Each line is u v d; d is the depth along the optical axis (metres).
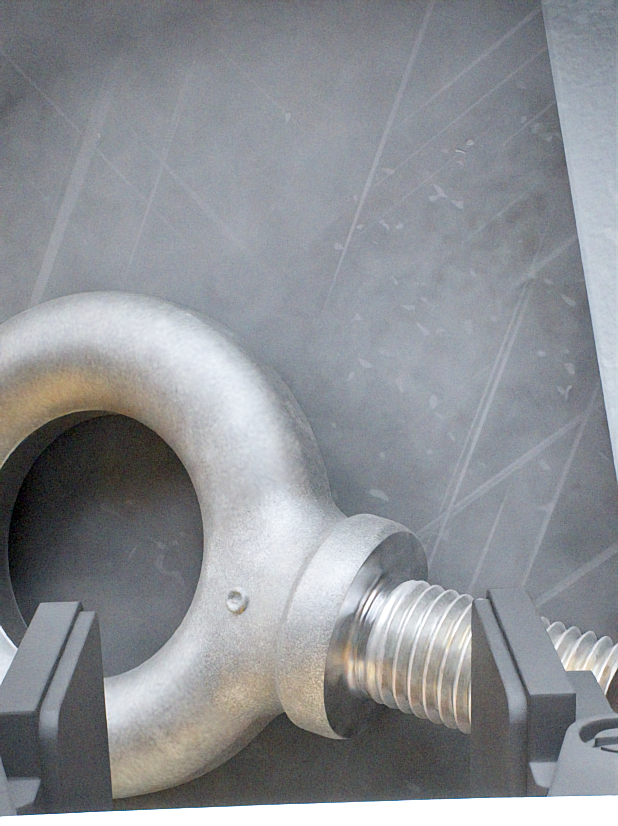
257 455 0.235
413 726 0.253
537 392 0.246
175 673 0.240
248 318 0.263
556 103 0.245
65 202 0.275
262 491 0.234
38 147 0.277
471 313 0.250
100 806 0.196
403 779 0.254
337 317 0.257
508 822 0.125
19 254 0.278
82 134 0.274
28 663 0.176
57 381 0.251
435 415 0.252
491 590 0.199
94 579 0.273
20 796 0.161
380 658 0.225
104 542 0.272
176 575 0.268
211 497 0.238
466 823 0.125
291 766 0.260
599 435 0.243
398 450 0.254
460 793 0.250
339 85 0.257
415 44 0.253
